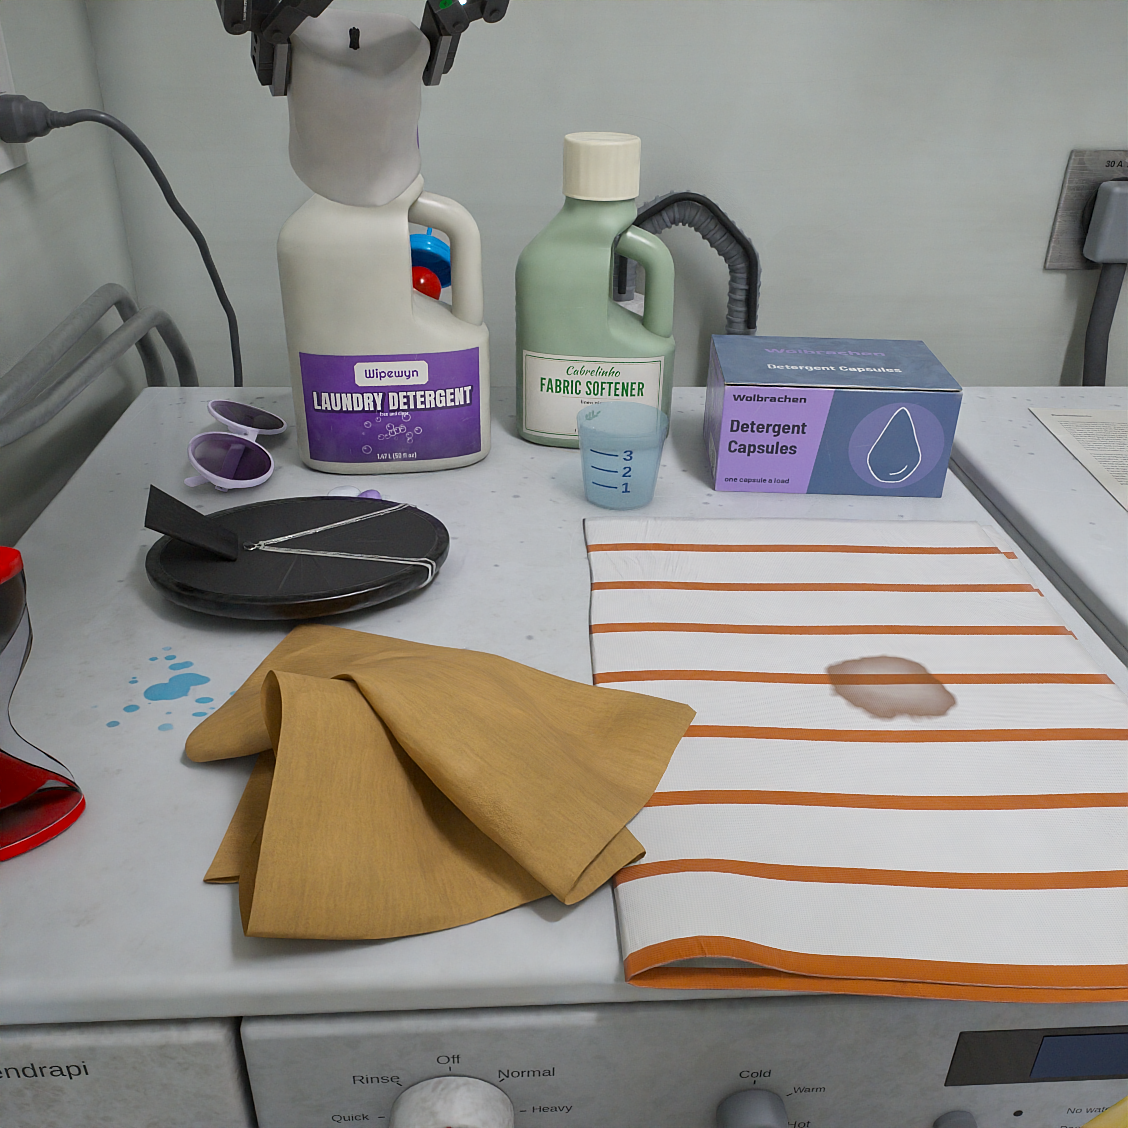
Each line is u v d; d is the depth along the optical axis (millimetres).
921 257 1095
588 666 604
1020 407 979
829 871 467
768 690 583
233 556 643
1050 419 951
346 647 596
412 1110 434
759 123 1022
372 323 761
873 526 755
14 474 793
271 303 1078
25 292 815
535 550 722
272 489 795
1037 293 1121
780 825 491
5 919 438
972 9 985
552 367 839
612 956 428
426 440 811
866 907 448
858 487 804
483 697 507
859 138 1035
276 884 410
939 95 1020
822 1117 472
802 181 1051
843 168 1047
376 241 737
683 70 996
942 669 604
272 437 881
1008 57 1007
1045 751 542
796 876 463
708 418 867
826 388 775
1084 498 812
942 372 797
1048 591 688
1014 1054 458
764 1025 439
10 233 791
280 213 1036
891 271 1100
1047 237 1093
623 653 612
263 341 1096
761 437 787
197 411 928
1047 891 459
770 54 994
